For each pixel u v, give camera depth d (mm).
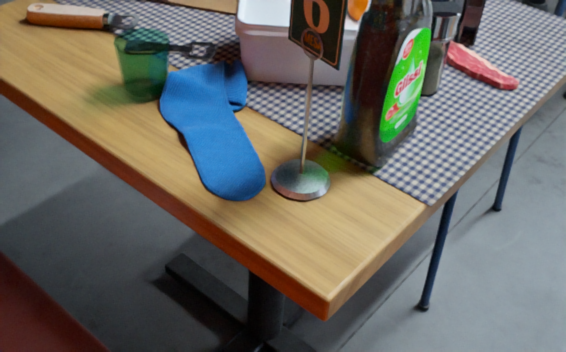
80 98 792
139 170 697
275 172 691
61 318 902
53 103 782
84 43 893
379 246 627
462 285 1581
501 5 1044
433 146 750
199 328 1449
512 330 1485
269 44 795
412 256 1646
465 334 1471
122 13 962
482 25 988
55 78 823
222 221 642
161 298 1507
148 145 729
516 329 1488
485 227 1739
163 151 722
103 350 867
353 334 1456
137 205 1740
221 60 873
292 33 605
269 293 1271
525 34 972
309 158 725
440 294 1556
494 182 1883
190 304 1498
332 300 579
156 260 1595
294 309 1436
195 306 1495
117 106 783
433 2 776
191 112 771
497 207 1780
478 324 1494
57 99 788
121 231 1664
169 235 1662
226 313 1425
